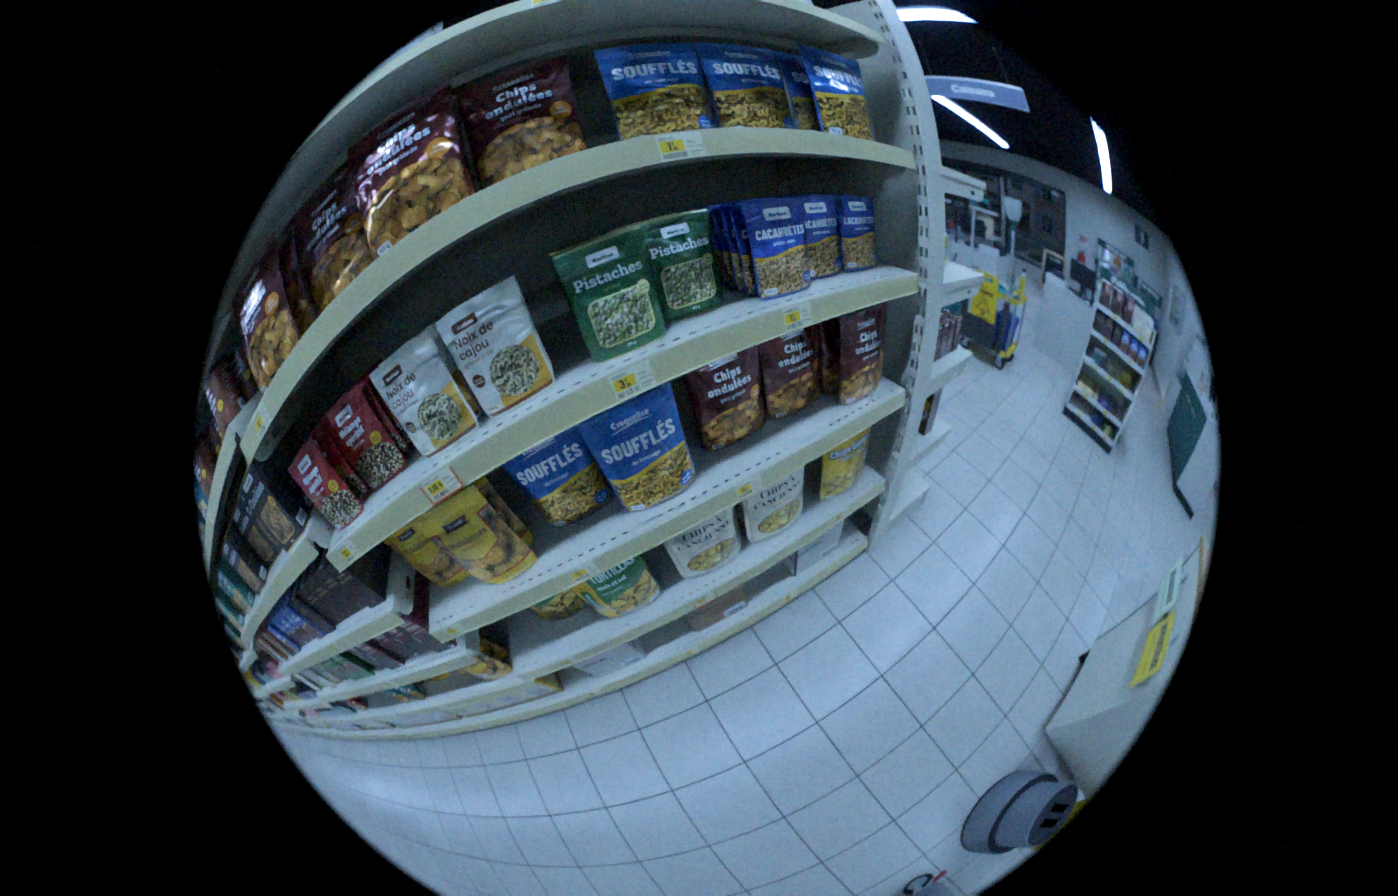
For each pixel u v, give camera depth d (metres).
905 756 0.717
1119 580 0.660
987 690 0.766
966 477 1.506
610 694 1.133
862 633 1.138
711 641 1.154
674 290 0.481
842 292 0.517
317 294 0.181
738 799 0.752
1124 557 0.710
